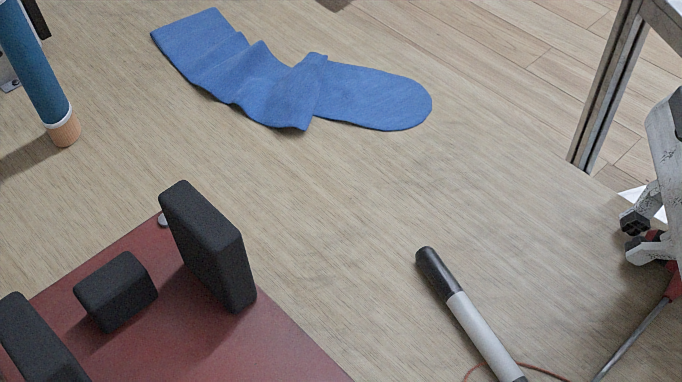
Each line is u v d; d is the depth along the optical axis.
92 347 0.495
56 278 0.550
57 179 0.617
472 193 0.592
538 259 0.547
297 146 0.633
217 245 0.439
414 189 0.597
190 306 0.514
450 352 0.499
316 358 0.485
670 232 0.488
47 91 0.591
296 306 0.527
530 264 0.545
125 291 0.483
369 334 0.510
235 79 0.680
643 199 0.534
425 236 0.565
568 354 0.495
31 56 0.562
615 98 1.145
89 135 0.651
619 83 1.120
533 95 1.887
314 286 0.538
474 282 0.536
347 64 0.701
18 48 0.548
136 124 0.658
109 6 0.780
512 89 1.905
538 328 0.509
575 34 2.047
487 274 0.540
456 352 0.499
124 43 0.737
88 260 0.544
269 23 0.751
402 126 0.642
